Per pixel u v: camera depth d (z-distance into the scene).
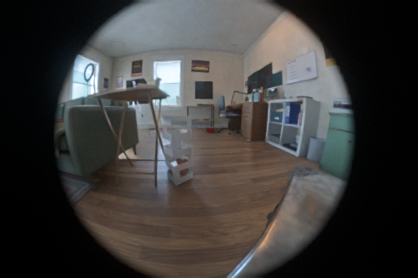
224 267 0.226
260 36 2.046
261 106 1.813
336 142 0.591
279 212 0.136
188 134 0.716
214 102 3.484
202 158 1.180
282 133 1.446
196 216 0.467
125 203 0.486
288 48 1.353
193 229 0.393
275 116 1.608
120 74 2.908
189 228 0.397
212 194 0.631
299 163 0.948
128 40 2.046
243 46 2.718
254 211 0.476
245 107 2.069
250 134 1.925
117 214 0.399
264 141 1.882
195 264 0.240
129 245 0.265
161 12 1.372
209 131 2.649
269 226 0.129
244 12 1.381
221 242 0.329
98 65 2.129
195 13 1.513
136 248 0.262
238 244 0.313
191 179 0.791
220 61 3.186
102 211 0.382
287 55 1.430
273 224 0.117
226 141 1.889
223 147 1.560
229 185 0.716
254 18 1.497
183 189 0.673
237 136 2.297
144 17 1.402
